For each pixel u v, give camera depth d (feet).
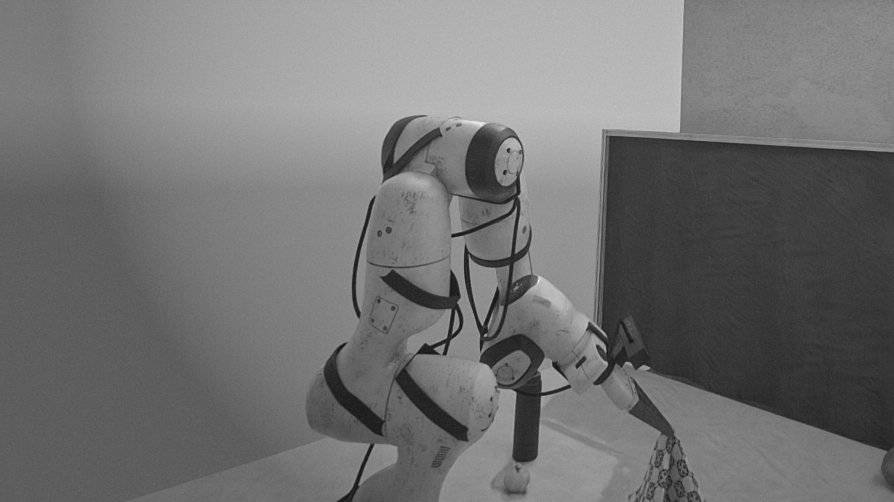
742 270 6.530
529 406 5.135
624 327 4.003
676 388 6.563
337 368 3.132
